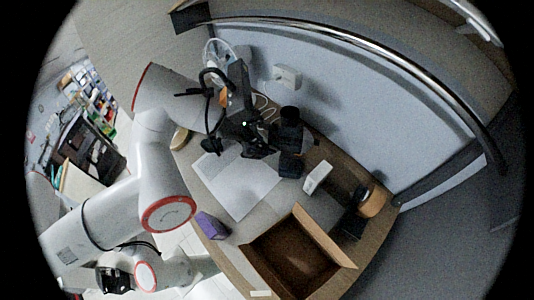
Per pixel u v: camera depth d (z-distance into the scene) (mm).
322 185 478
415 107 244
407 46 176
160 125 170
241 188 480
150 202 117
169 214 142
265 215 432
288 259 358
